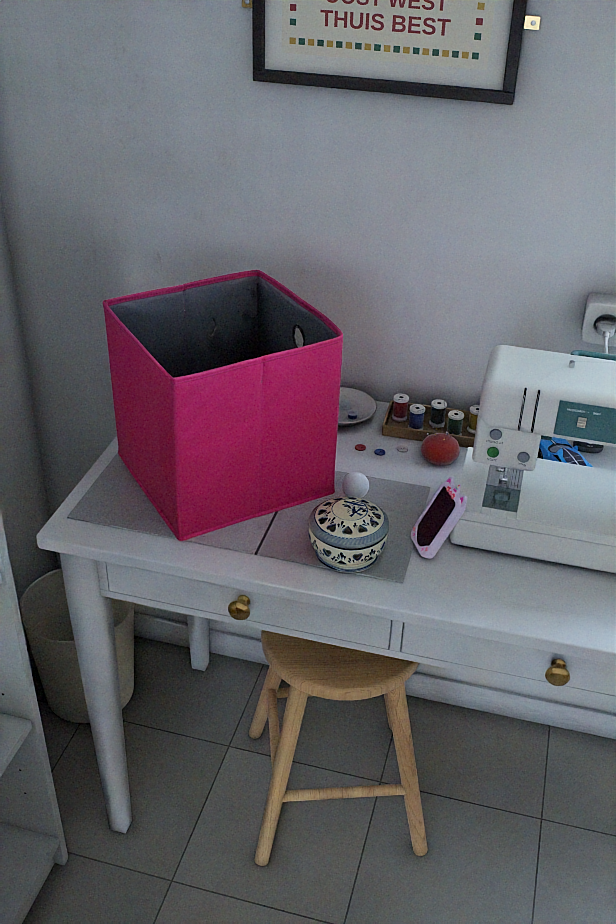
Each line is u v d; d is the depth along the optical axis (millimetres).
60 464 2115
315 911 1765
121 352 1452
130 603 2106
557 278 1602
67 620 2191
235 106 1587
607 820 1940
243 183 1656
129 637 2059
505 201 1556
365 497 1554
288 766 1744
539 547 1414
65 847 1817
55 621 2170
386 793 1796
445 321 1696
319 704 2176
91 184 1731
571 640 1302
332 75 1505
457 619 1330
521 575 1410
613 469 1643
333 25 1468
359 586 1382
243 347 1658
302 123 1573
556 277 1601
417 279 1667
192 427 1349
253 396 1375
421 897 1793
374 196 1608
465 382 1750
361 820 1928
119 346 1453
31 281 1877
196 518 1440
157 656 2285
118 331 1439
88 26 1578
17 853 1748
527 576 1409
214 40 1538
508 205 1558
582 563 1409
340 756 2058
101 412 2007
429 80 1475
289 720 1701
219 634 2257
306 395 1427
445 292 1667
